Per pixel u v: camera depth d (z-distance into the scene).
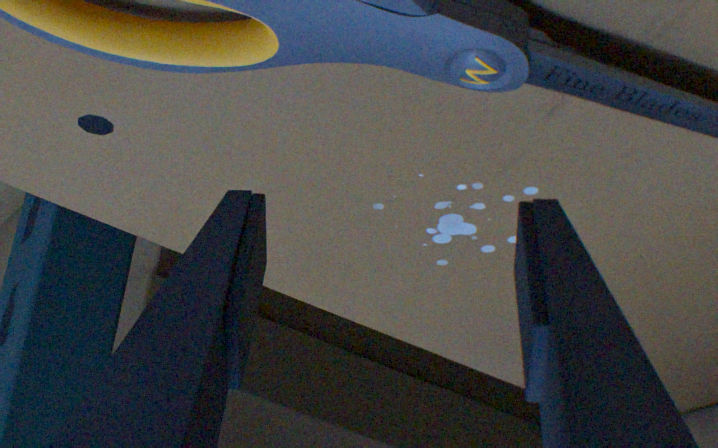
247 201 0.196
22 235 0.602
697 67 0.288
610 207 0.344
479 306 0.406
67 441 0.144
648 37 0.283
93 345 0.560
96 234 0.579
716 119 0.285
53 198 0.395
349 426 0.747
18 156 0.378
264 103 0.333
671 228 0.347
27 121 0.360
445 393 0.785
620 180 0.332
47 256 0.565
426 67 0.282
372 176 0.353
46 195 0.394
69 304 0.561
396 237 0.378
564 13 0.282
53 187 0.389
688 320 0.389
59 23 0.299
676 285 0.373
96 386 0.154
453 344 0.432
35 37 0.326
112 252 0.579
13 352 0.548
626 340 0.157
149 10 0.308
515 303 0.400
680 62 0.288
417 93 0.317
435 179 0.348
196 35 0.300
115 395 0.152
